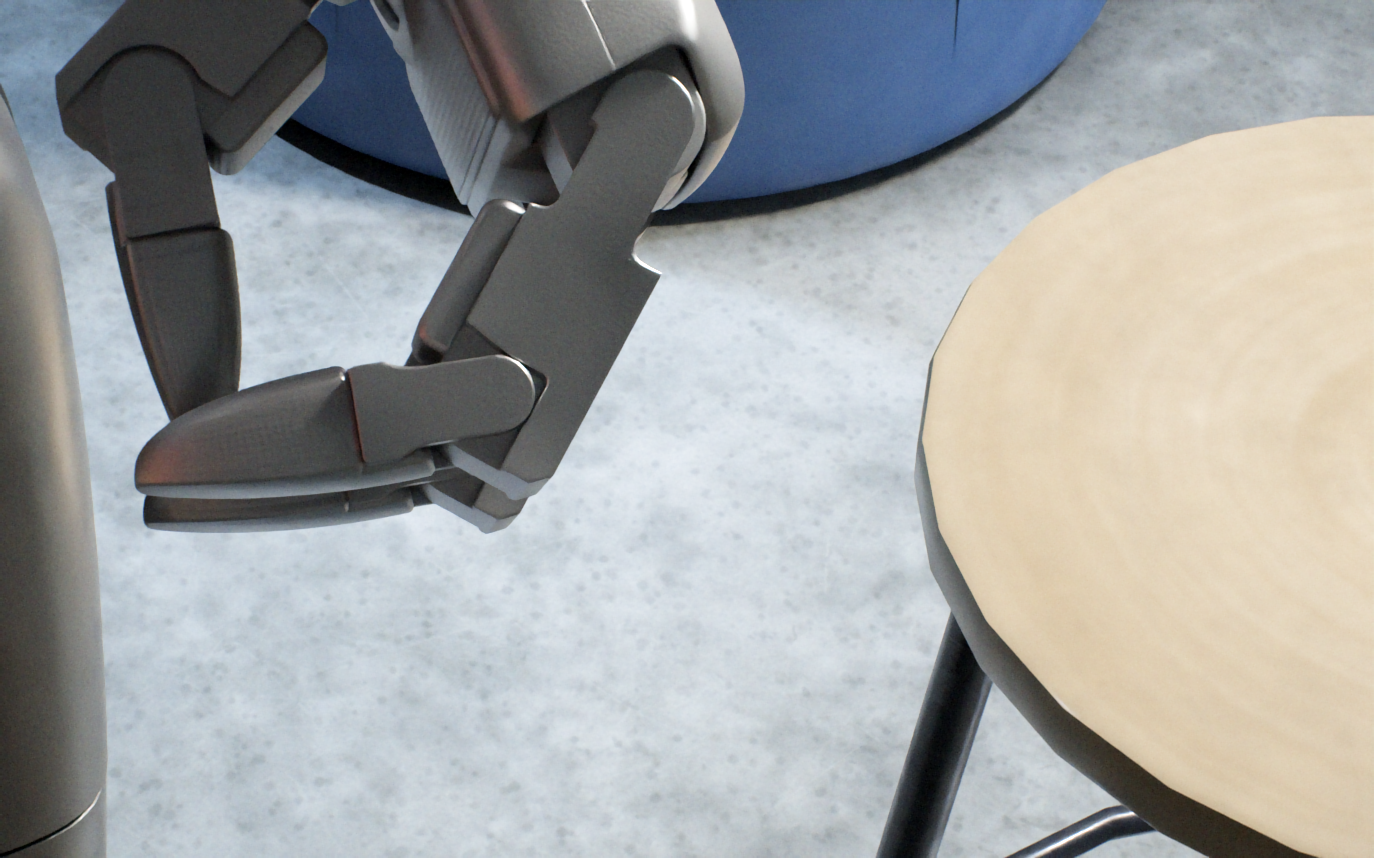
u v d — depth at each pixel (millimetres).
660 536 1531
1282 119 1762
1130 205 988
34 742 660
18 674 650
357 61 1653
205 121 534
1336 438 919
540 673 1469
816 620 1496
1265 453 914
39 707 657
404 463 504
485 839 1402
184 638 1478
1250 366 939
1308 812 824
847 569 1519
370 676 1465
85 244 1665
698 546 1527
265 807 1411
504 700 1457
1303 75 1790
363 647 1477
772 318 1639
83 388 1591
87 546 657
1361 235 981
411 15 536
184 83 531
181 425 502
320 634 1482
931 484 904
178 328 528
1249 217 986
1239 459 912
